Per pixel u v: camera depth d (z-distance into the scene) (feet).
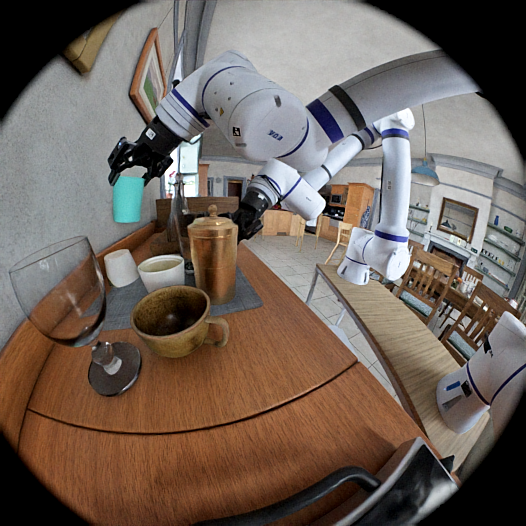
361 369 0.496
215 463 0.223
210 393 0.424
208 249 0.686
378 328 1.377
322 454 0.238
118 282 0.904
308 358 0.572
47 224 0.380
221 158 18.386
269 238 15.060
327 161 1.507
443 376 0.613
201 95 0.389
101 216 0.996
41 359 0.232
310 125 0.522
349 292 2.080
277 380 0.485
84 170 0.615
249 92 0.281
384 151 1.130
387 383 2.468
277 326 0.742
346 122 0.453
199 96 0.405
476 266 3.677
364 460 0.182
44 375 0.204
